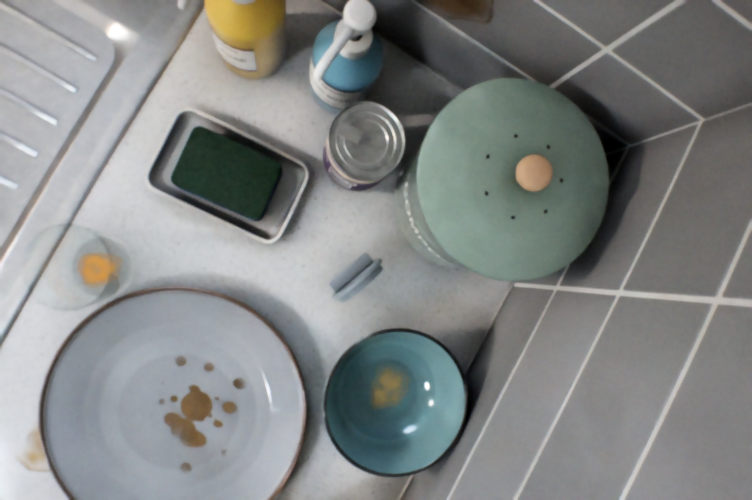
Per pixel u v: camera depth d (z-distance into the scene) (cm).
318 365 60.2
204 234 58.1
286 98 59.7
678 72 41.6
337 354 60.6
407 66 62.3
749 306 31.0
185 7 40.8
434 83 62.8
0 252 54.6
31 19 55.1
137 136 56.8
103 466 55.0
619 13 39.1
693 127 46.0
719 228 36.6
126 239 56.6
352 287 54.4
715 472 27.3
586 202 46.9
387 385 60.6
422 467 55.2
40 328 54.9
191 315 56.4
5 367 54.3
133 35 56.5
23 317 54.6
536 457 42.6
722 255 35.0
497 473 46.3
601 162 47.7
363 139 53.1
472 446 52.9
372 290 61.4
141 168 56.9
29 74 55.5
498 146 44.9
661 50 40.3
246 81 58.9
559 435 41.2
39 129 55.6
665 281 39.1
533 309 56.1
